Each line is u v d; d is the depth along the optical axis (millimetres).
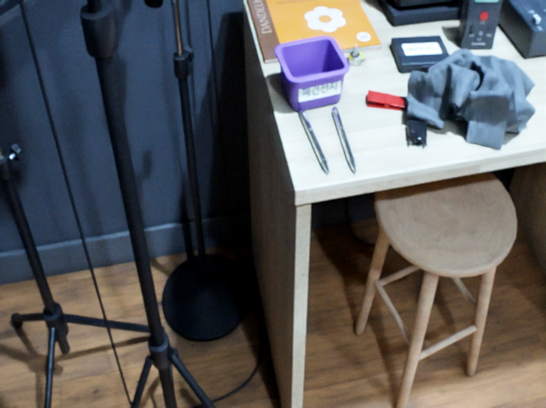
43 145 1519
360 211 1865
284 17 1177
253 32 1160
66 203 1641
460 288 1457
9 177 1141
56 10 1323
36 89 1425
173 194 1697
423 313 1275
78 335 1635
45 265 1740
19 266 1723
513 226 1230
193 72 1486
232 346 1606
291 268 1066
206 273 1644
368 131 963
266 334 1628
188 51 1282
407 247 1201
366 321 1589
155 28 1398
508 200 1278
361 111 996
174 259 1802
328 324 1643
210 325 1628
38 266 1295
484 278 1322
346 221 1839
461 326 1625
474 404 1476
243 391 1520
